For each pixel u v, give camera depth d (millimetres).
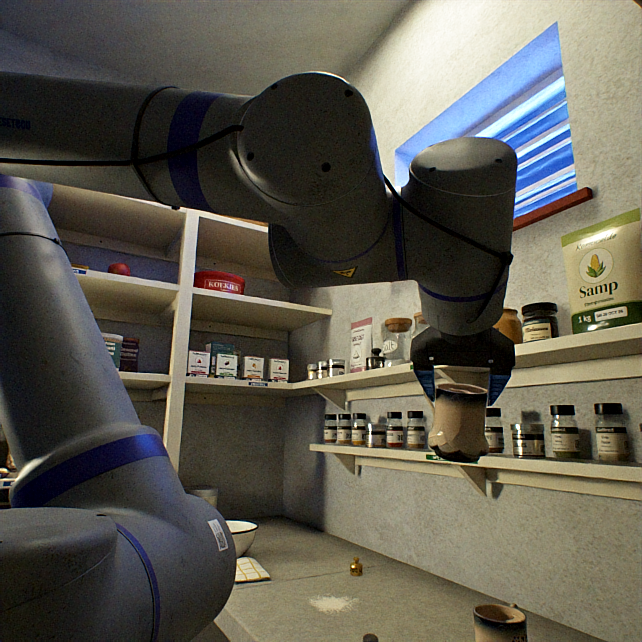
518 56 1176
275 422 2026
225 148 341
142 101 368
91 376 513
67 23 1729
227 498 1859
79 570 300
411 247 450
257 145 321
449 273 465
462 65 1334
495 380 611
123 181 393
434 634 828
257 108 328
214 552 492
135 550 391
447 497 1179
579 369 899
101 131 374
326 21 1705
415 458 1120
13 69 1753
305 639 801
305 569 1201
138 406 1755
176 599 409
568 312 958
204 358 1557
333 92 316
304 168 308
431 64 1460
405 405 1364
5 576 267
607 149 929
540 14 1115
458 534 1134
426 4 1524
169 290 1509
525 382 999
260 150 319
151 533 425
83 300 588
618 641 802
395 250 453
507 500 1027
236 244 1839
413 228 444
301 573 1167
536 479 948
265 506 1933
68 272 593
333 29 1738
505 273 480
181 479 1784
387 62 1688
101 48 1842
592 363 878
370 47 1809
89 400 495
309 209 332
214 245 1852
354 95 314
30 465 458
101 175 397
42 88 398
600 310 773
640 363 806
